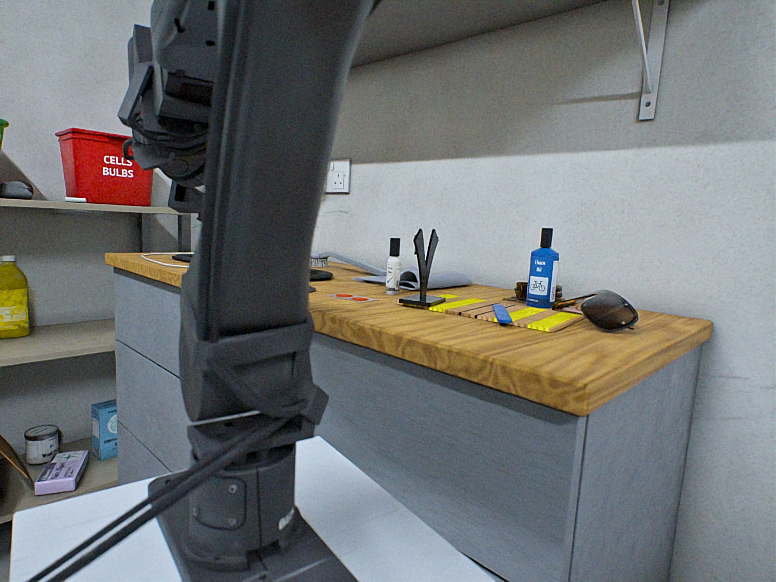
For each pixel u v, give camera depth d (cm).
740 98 68.7
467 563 29.6
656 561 70.0
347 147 126.3
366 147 121.4
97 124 170.8
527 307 71.7
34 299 164.5
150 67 39.8
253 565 27.1
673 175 75.0
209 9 30.2
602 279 83.3
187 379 28.8
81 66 165.2
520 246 93.7
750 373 69.8
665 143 75.5
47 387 170.7
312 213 24.5
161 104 36.7
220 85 17.6
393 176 115.6
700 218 72.9
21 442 167.4
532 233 91.8
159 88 36.7
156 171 186.8
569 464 41.8
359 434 60.7
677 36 73.5
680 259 75.0
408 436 54.8
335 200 130.9
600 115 81.9
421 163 109.4
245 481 26.3
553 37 86.7
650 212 77.5
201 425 29.3
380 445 58.1
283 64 20.1
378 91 117.3
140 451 116.6
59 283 169.0
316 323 62.8
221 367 24.0
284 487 28.0
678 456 71.5
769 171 67.0
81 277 173.5
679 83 73.7
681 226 74.7
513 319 61.8
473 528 49.3
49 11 157.2
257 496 26.7
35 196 160.9
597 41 81.5
